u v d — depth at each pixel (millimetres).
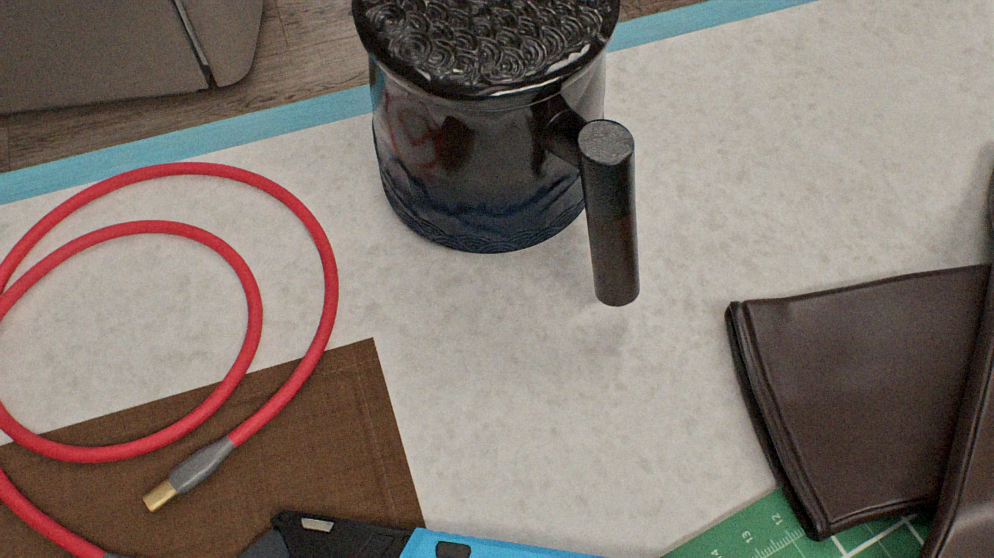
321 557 261
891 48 381
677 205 339
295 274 325
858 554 268
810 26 388
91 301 319
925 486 267
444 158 271
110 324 315
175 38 1384
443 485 284
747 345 293
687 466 286
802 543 270
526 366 305
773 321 297
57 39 1348
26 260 329
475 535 275
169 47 1399
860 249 329
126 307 318
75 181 347
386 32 249
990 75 373
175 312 317
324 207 340
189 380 303
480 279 323
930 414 277
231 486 282
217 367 306
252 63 1580
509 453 289
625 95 368
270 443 290
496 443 291
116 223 337
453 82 240
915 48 381
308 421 294
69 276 325
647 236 332
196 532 275
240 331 313
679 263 326
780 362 289
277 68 1573
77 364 307
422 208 301
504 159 268
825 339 293
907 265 325
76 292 321
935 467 269
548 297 319
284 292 321
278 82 1556
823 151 352
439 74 241
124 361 307
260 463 286
